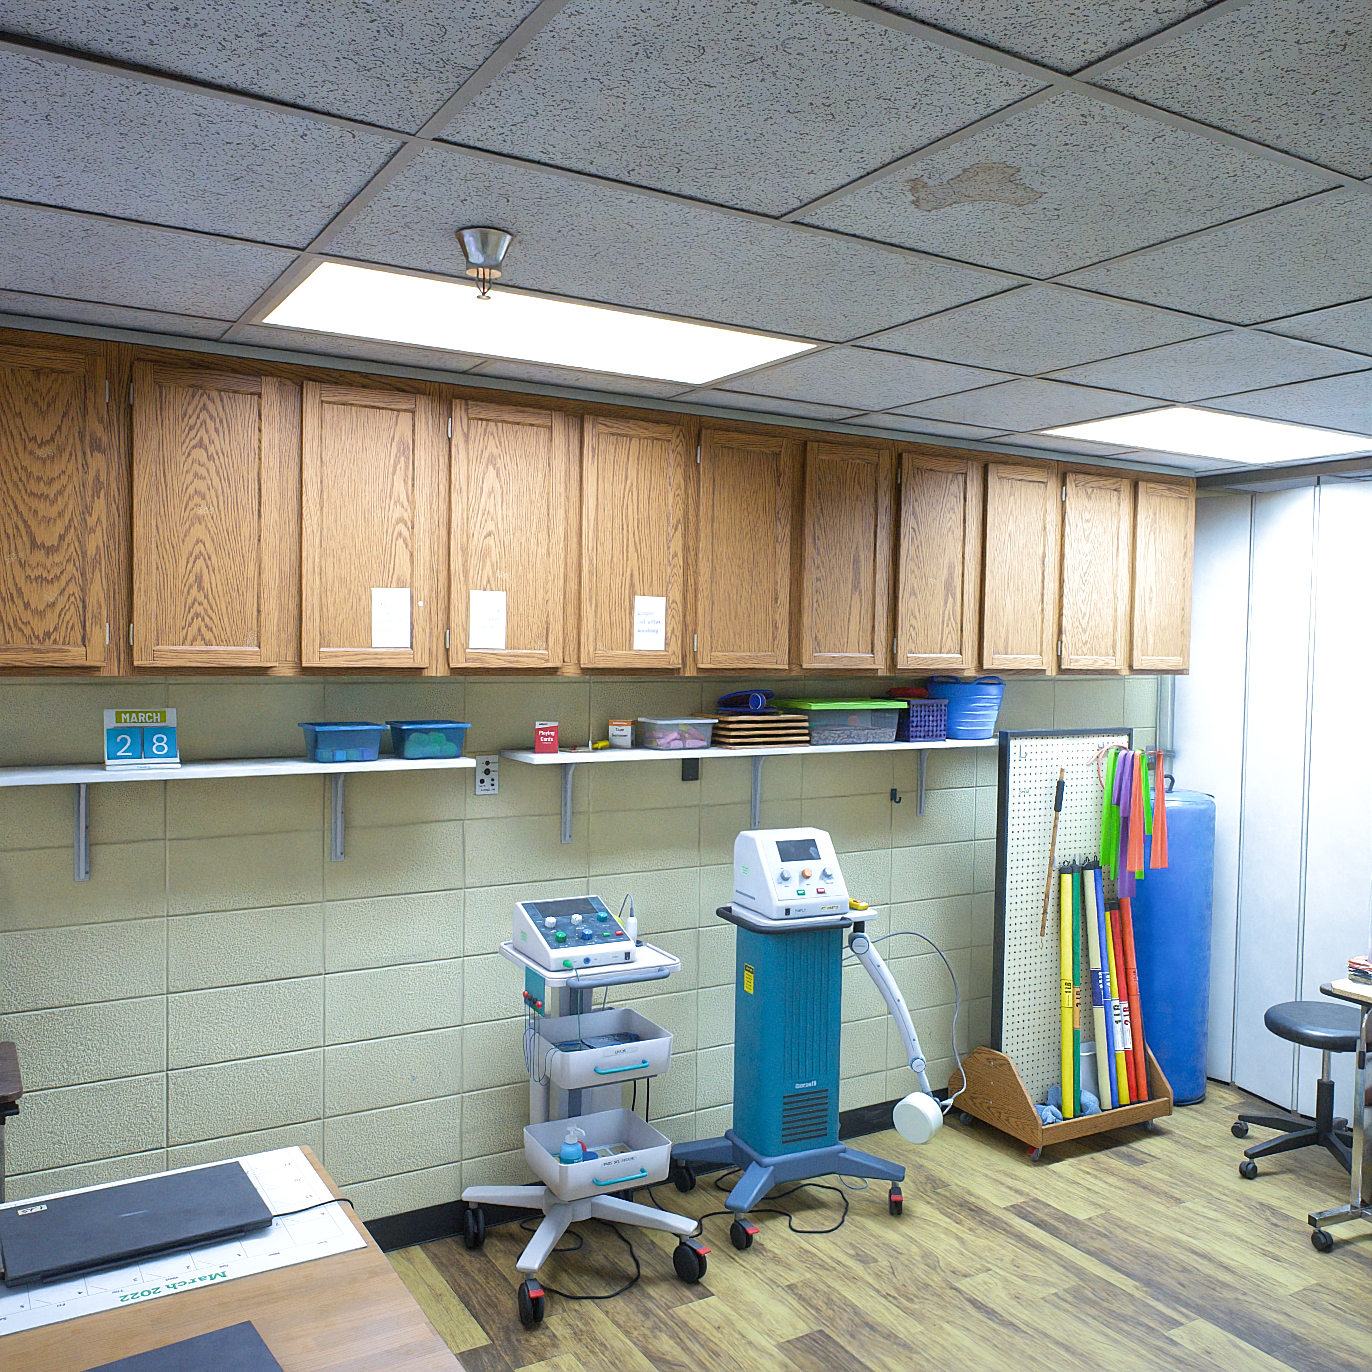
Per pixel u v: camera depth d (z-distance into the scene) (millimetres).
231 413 2929
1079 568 4435
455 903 3607
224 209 2019
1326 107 1565
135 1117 3183
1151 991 4759
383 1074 3517
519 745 3690
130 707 3136
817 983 3800
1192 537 4737
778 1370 2997
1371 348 2817
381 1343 1668
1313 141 1670
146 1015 3186
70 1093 3102
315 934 3401
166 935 3203
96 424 2775
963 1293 3367
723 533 3652
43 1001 3062
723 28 1389
